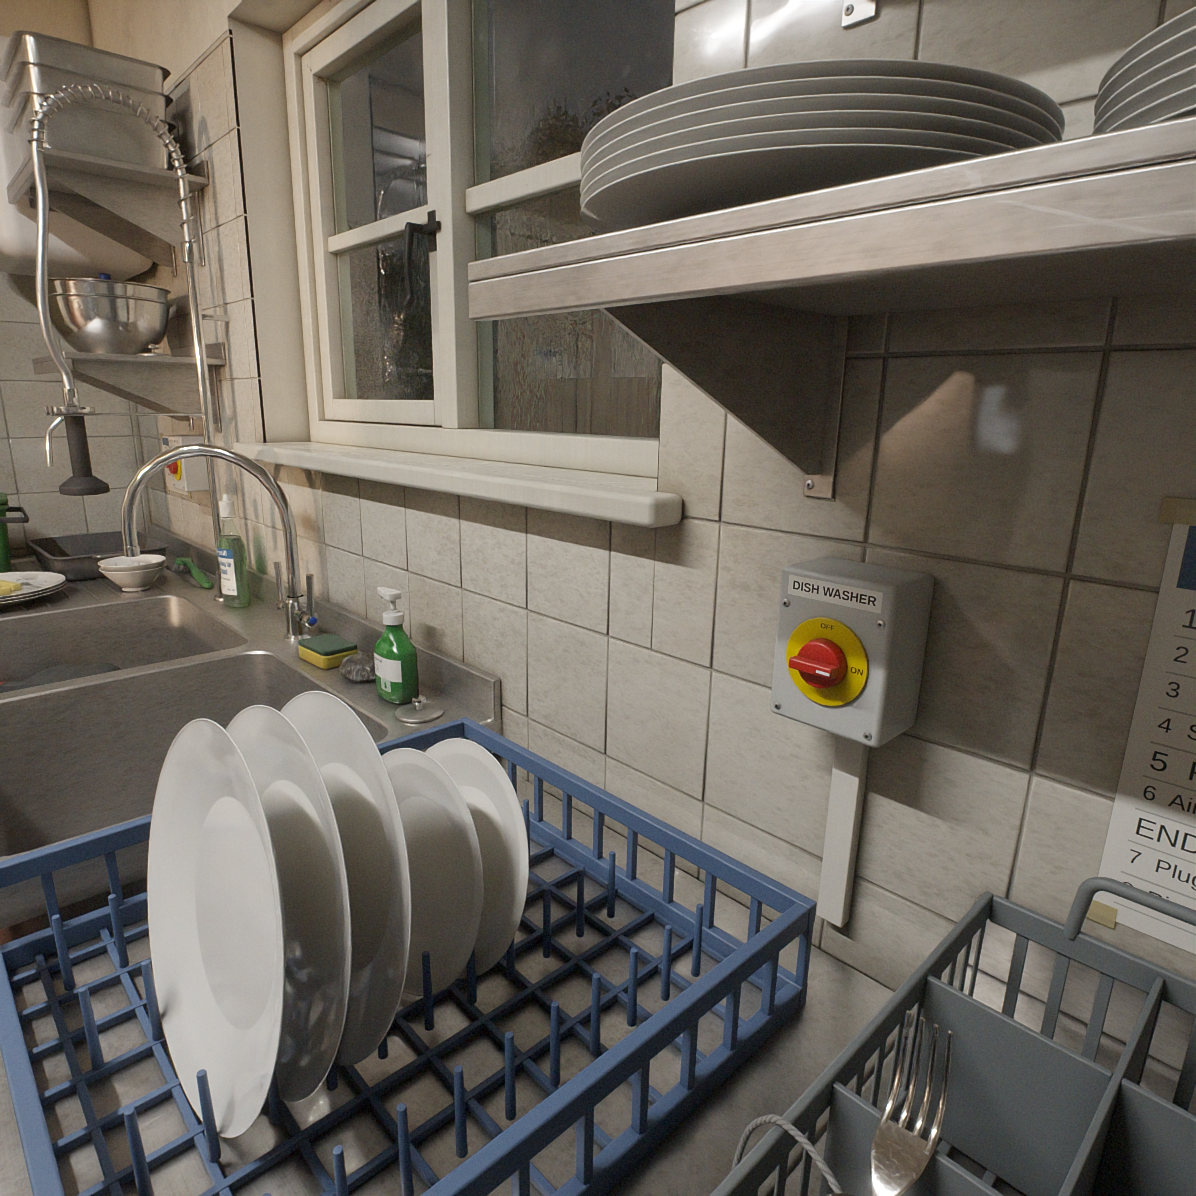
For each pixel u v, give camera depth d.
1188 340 0.455
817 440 0.631
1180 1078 0.444
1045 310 0.508
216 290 1.611
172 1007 0.564
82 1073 0.547
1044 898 0.571
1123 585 0.504
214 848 0.551
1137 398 0.479
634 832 0.742
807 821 0.720
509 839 0.623
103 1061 0.544
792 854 0.739
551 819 0.905
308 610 1.346
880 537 0.620
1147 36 0.276
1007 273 0.407
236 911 0.516
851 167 0.336
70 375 1.407
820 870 0.718
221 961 0.534
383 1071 0.557
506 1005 0.610
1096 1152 0.357
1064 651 0.534
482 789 0.657
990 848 0.596
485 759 0.643
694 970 0.644
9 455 2.046
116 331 1.603
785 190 0.354
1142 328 0.471
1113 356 0.485
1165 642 0.488
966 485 0.565
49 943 0.660
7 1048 0.448
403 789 0.660
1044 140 0.360
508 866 0.621
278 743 0.543
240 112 1.406
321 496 1.393
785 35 0.608
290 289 1.532
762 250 0.324
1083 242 0.240
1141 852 0.517
